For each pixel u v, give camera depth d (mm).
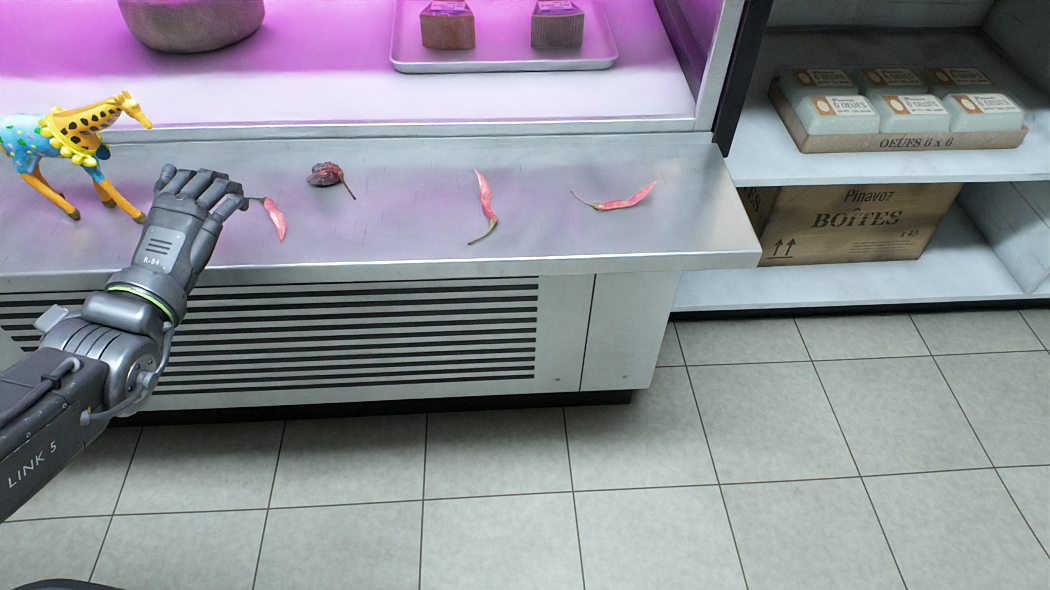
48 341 506
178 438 1413
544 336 1268
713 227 793
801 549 1289
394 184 831
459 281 1138
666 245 771
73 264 727
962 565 1274
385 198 813
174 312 572
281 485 1350
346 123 854
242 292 1122
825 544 1297
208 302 1135
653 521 1319
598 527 1308
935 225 1596
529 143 885
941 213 1568
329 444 1413
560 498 1345
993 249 1715
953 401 1525
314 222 781
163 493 1331
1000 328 1675
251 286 1111
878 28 1722
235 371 1279
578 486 1363
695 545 1290
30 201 793
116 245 748
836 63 1611
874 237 1610
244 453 1394
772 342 1627
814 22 1700
